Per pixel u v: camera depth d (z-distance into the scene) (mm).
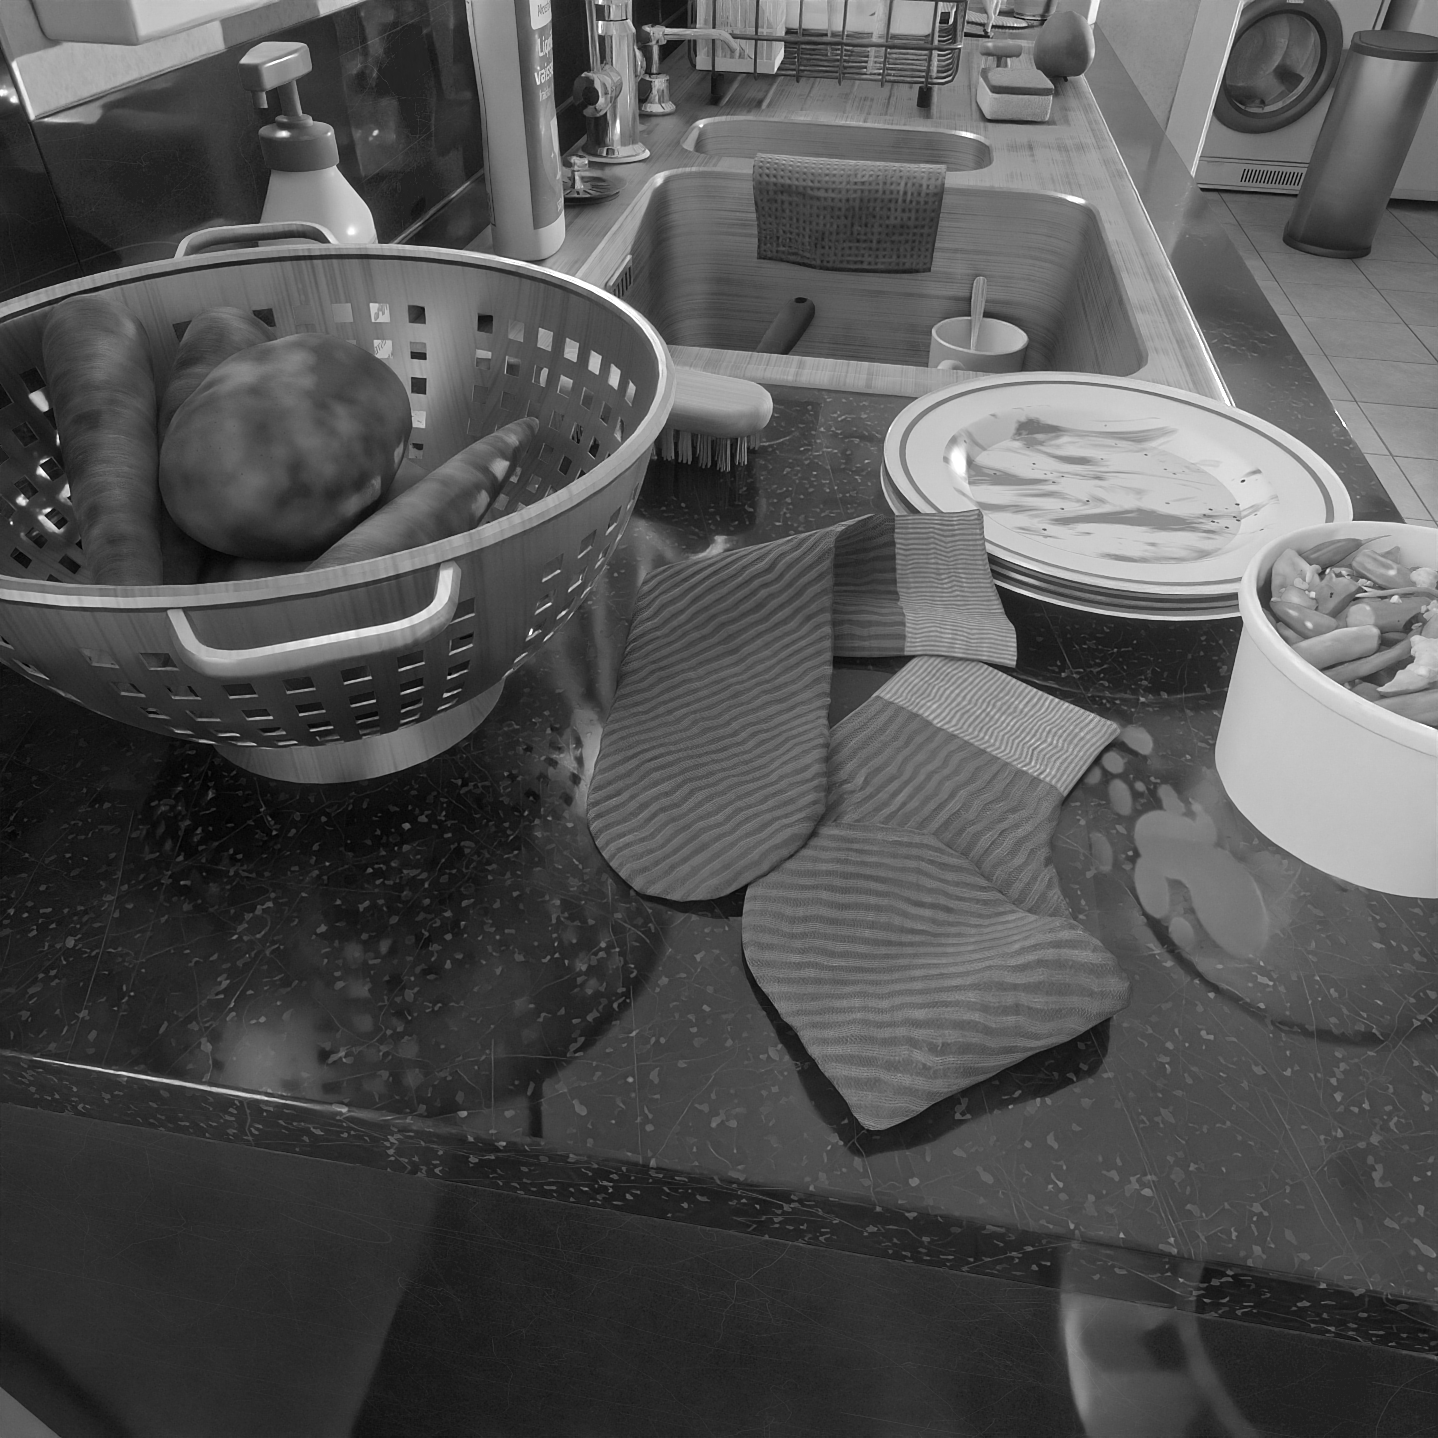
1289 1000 306
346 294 421
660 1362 354
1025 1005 274
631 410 373
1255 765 347
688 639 416
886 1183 263
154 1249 363
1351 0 3763
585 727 387
